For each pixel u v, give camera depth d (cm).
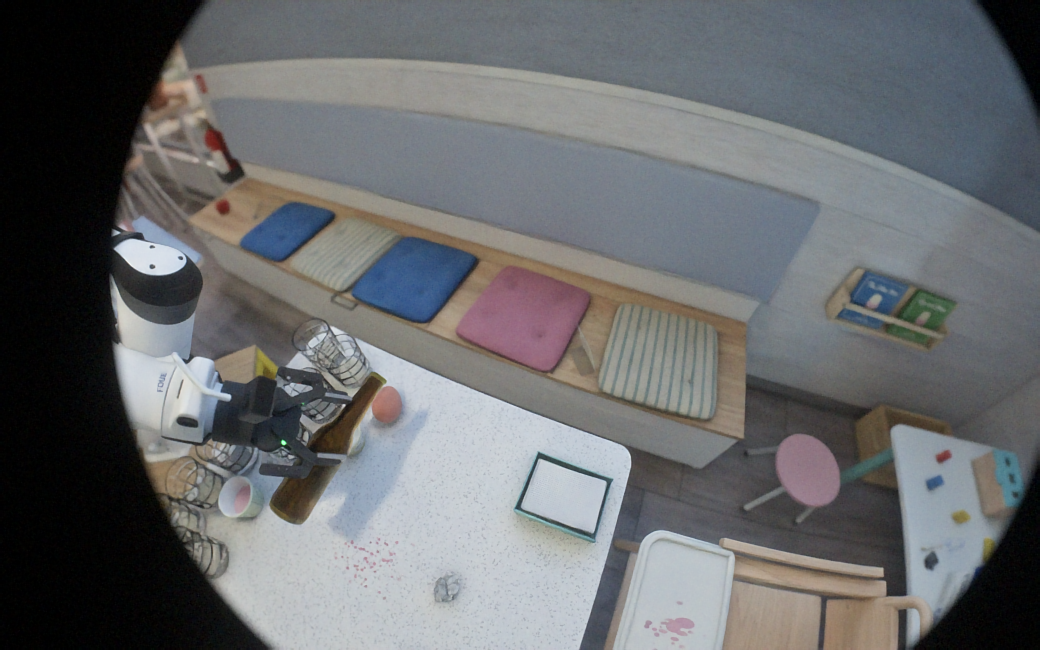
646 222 107.3
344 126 118.8
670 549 49.0
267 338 148.9
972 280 84.9
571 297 121.9
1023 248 70.9
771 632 53.1
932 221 79.8
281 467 32.0
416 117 107.9
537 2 77.8
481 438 61.9
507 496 55.3
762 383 154.5
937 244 83.3
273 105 122.3
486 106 102.8
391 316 114.4
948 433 122.2
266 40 105.0
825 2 58.6
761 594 58.6
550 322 113.4
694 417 97.0
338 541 45.9
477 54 92.0
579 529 50.3
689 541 49.5
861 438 136.7
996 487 69.6
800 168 85.7
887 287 95.6
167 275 25.2
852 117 72.6
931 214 78.8
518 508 53.7
